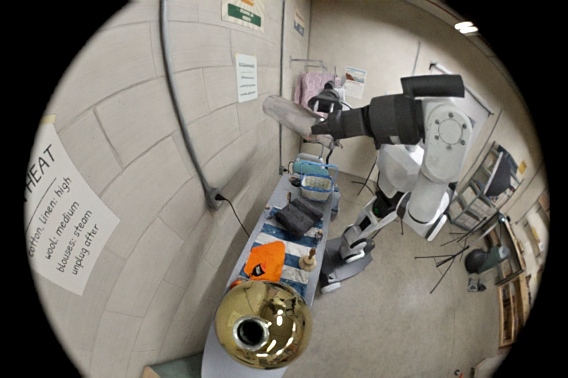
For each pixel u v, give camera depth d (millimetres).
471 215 1583
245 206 1104
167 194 418
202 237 679
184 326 562
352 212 2007
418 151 436
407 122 136
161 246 425
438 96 88
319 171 1024
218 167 670
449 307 968
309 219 729
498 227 1239
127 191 260
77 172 94
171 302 480
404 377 575
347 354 907
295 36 782
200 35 213
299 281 589
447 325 815
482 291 871
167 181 404
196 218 608
